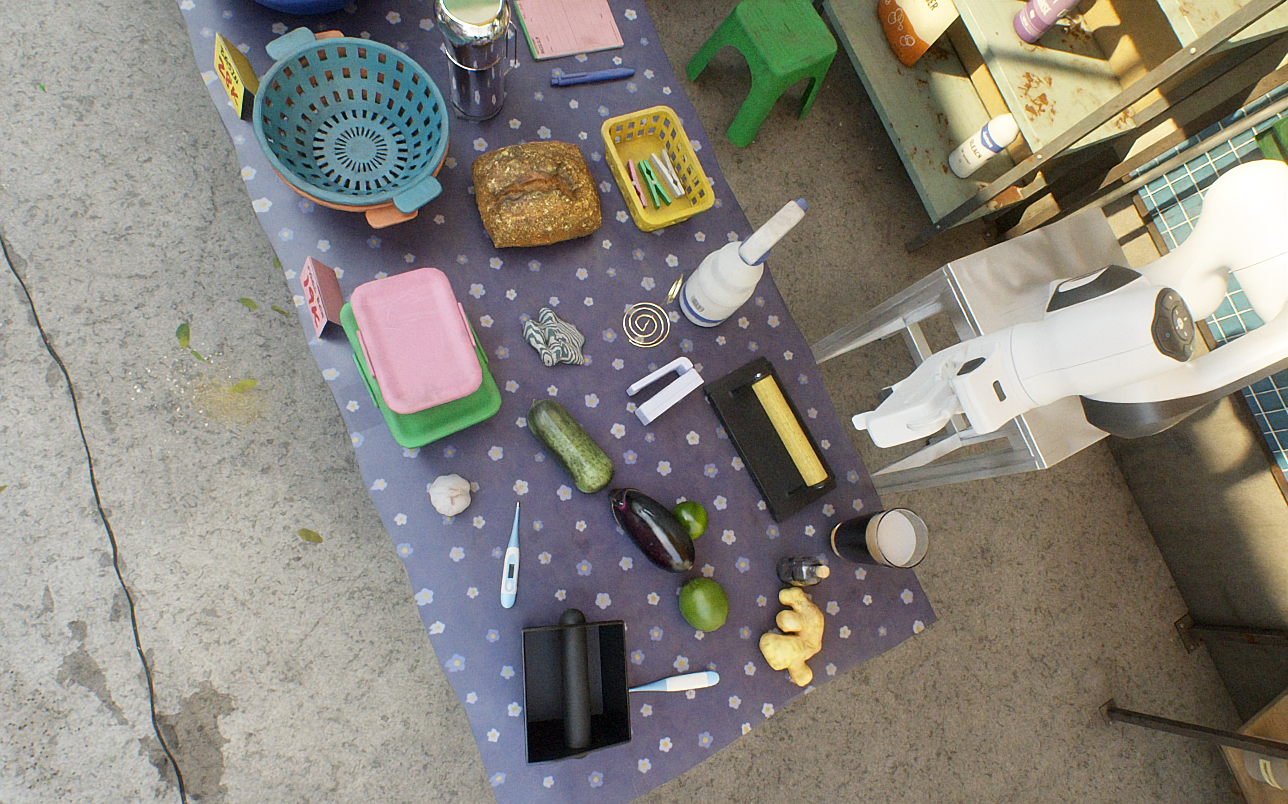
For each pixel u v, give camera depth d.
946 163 1.966
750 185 1.982
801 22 1.813
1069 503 2.036
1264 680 1.928
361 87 0.909
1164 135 1.658
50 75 1.581
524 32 1.032
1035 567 1.965
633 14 1.090
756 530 0.972
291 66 0.849
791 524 0.987
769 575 0.964
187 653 1.427
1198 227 0.965
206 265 1.585
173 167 1.609
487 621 0.863
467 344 0.784
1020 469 1.216
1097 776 1.884
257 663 1.455
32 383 1.453
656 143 1.050
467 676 0.845
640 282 1.003
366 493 1.574
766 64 1.767
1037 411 1.181
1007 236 2.110
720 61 2.041
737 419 0.988
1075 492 2.049
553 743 0.773
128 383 1.499
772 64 1.761
